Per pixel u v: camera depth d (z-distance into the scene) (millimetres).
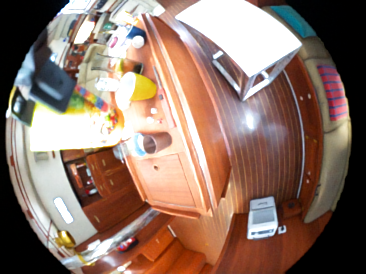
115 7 684
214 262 1394
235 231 717
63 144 58
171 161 370
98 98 97
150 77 350
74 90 58
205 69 900
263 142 754
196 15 237
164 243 1494
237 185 944
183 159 341
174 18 865
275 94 610
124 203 1541
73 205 831
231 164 953
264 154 761
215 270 316
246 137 837
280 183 671
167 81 296
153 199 493
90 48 1005
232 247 526
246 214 881
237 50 225
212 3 174
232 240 615
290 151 600
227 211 1044
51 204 461
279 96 591
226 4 104
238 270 222
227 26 205
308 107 330
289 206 501
